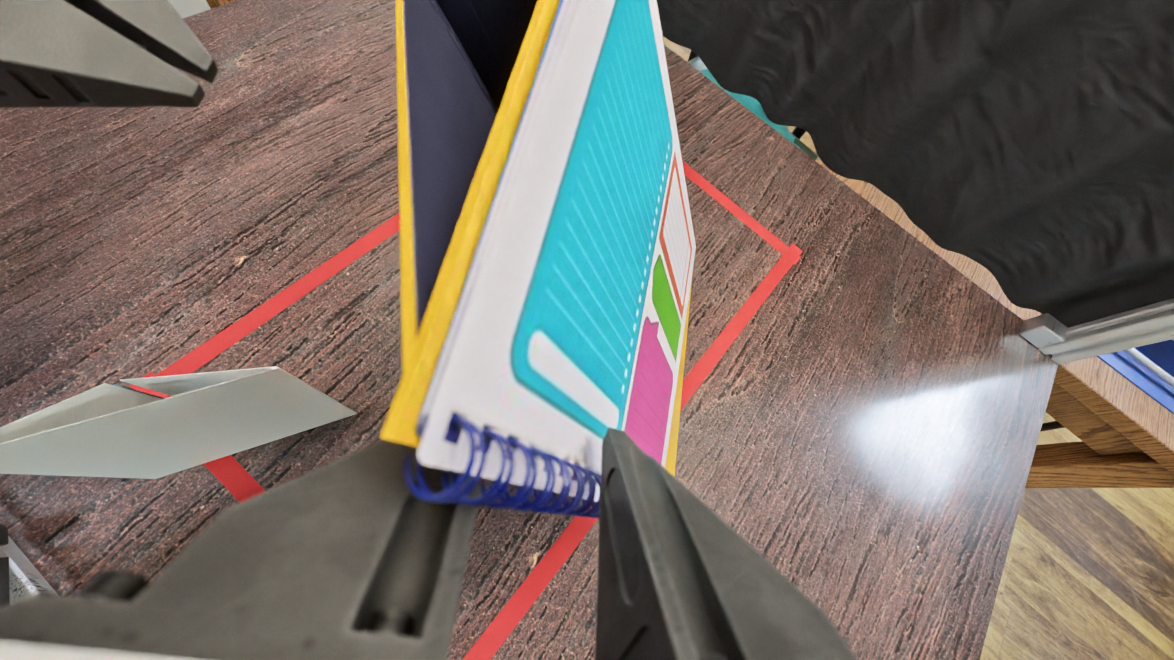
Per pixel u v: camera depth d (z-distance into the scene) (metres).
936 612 0.380
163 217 0.375
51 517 0.286
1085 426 0.711
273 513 0.053
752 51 0.544
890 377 0.467
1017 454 0.463
